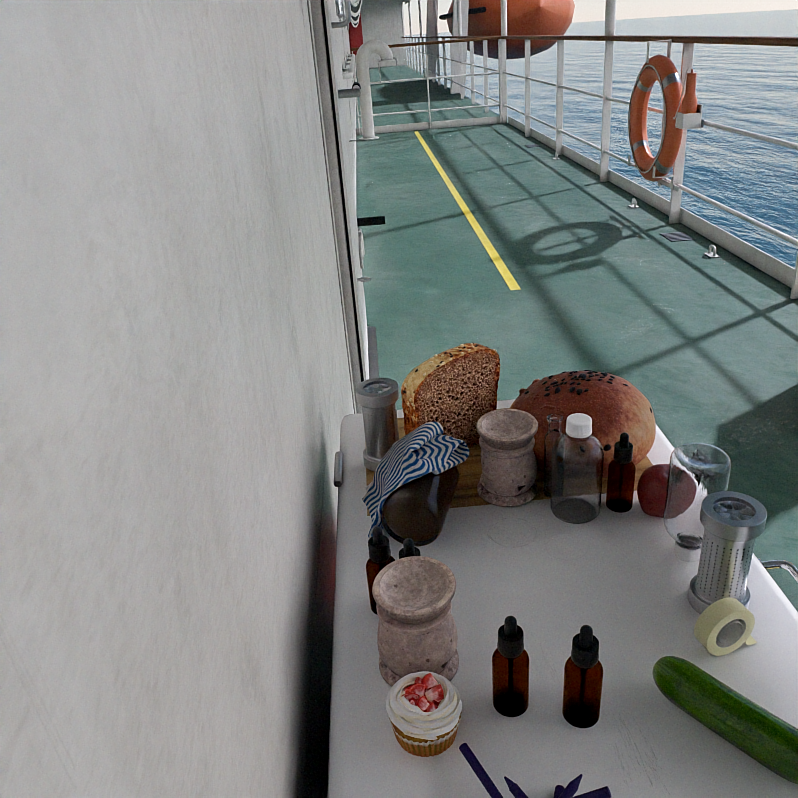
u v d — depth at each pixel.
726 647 0.686
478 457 1.043
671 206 4.339
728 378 2.512
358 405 2.347
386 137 8.981
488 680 0.687
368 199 5.674
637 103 4.426
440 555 0.857
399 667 0.667
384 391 0.994
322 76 1.902
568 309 3.219
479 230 4.560
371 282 3.776
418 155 7.487
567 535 0.872
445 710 0.610
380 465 0.948
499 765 0.606
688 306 3.147
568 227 4.476
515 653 0.618
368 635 0.751
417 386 0.964
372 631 0.756
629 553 0.834
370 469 1.031
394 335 3.096
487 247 4.200
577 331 2.987
